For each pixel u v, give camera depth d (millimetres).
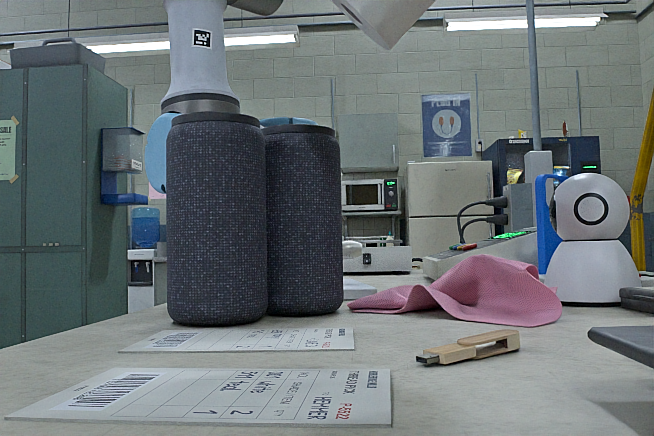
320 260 508
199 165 452
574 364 285
